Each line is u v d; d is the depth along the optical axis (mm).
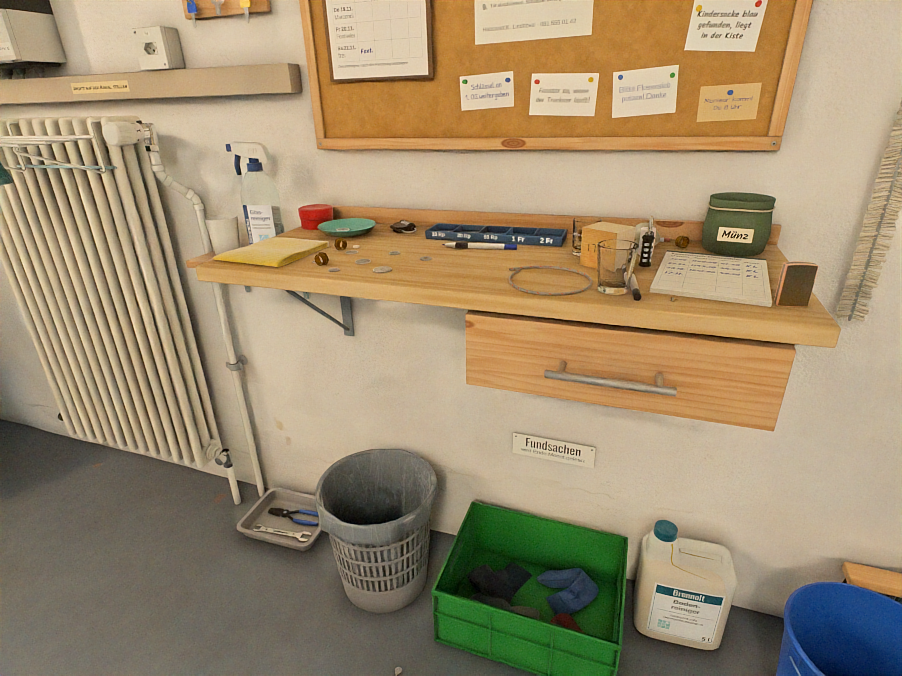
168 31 1164
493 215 1091
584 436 1250
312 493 1678
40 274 1484
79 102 1367
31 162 1343
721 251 877
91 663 1202
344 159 1177
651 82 904
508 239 993
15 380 2017
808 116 860
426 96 1046
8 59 1231
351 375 1425
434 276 828
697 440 1155
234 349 1540
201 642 1241
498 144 1029
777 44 827
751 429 1104
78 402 1679
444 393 1341
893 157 809
